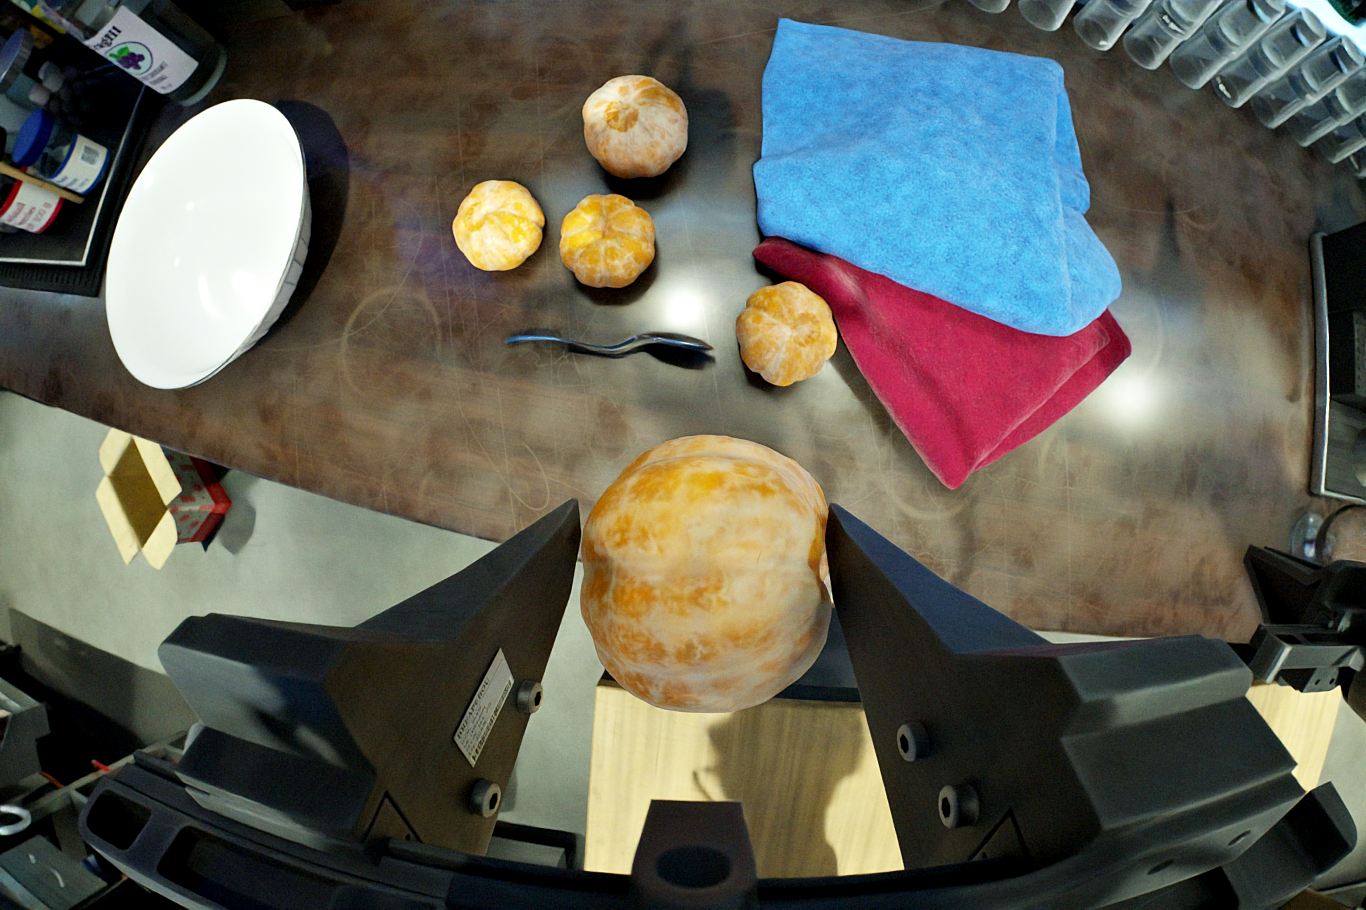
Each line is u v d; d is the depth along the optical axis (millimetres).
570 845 1311
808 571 107
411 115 370
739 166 349
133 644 1456
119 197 391
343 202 370
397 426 355
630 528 108
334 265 367
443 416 353
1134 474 318
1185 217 325
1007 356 311
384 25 380
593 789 391
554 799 1328
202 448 367
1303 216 315
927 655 74
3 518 1556
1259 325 315
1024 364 307
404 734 59
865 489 332
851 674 1060
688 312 346
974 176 284
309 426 360
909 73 308
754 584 101
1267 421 310
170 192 343
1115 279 306
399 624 73
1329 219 312
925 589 84
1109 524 318
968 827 58
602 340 348
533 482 346
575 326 350
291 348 365
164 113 397
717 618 98
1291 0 235
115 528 1195
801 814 379
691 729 389
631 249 312
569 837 1318
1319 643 130
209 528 1427
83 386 385
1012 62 296
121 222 321
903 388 306
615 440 344
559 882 50
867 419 334
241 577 1431
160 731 1430
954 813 57
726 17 358
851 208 303
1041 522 322
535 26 368
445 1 376
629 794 389
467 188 362
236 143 345
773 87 342
